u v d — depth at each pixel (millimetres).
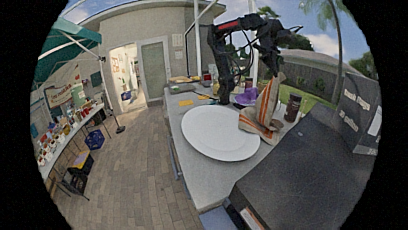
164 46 2247
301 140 104
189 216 621
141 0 1287
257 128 325
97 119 1972
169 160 1243
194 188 179
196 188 179
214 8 2247
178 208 688
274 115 434
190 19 2277
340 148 61
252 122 357
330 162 55
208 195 164
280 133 314
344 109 77
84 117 867
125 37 1775
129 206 588
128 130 1849
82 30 387
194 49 2782
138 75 8350
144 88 2605
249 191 97
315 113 166
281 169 96
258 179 103
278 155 111
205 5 2054
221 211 158
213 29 412
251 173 114
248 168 214
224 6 2179
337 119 98
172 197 790
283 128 338
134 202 649
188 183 190
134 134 1733
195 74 3152
